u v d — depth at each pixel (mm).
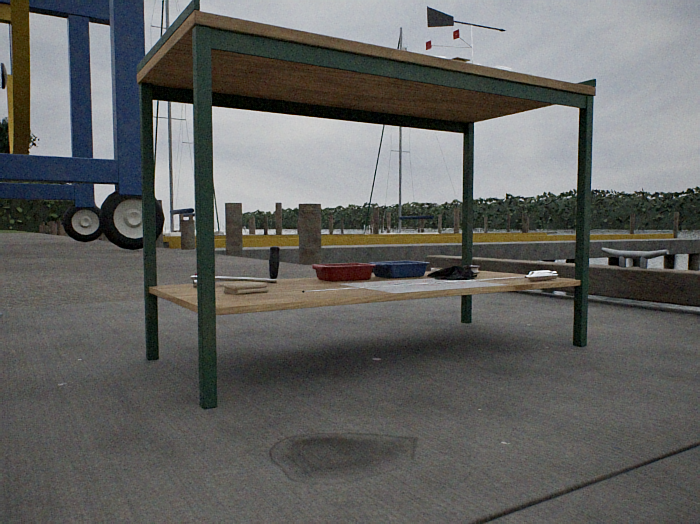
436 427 1130
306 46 1320
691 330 2181
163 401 1303
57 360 1710
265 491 857
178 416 1199
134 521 771
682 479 895
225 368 1608
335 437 1077
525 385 1428
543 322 2372
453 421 1165
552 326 2276
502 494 846
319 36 1327
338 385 1432
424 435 1087
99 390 1393
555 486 872
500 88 1637
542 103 1951
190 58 1424
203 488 868
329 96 1840
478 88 1595
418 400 1307
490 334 2109
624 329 2206
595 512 792
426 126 2208
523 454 995
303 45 1316
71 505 815
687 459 972
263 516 783
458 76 1556
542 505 812
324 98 1868
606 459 973
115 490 862
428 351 1822
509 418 1182
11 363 1673
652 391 1374
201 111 1202
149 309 1699
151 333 1706
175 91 1720
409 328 2238
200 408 1252
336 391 1380
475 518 777
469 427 1130
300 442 1053
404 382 1459
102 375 1535
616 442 1049
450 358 1724
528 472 922
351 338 2039
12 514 790
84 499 833
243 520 773
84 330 2210
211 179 1221
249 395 1349
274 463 959
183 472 925
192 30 1208
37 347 1897
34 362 1685
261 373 1552
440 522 766
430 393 1361
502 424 1146
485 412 1221
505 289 1701
